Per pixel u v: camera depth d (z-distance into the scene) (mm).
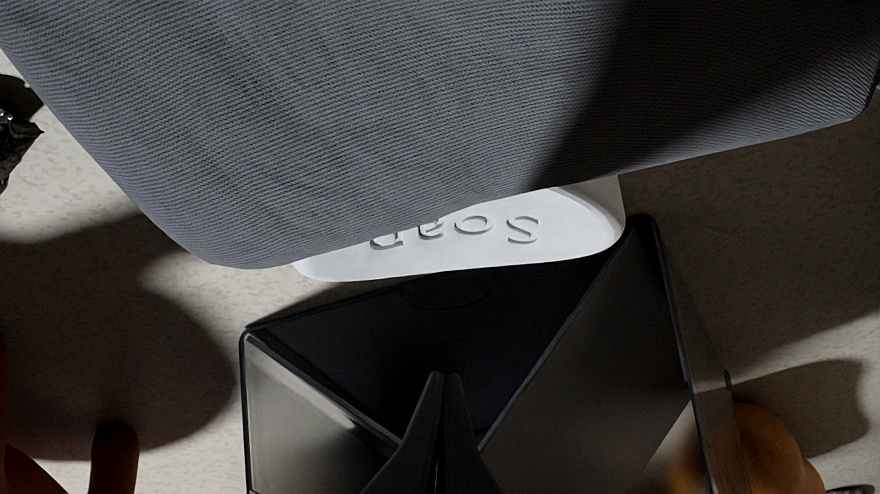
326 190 254
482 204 345
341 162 249
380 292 434
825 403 585
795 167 395
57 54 214
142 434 525
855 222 432
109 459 504
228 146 239
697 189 401
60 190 362
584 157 262
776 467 532
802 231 433
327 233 266
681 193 402
